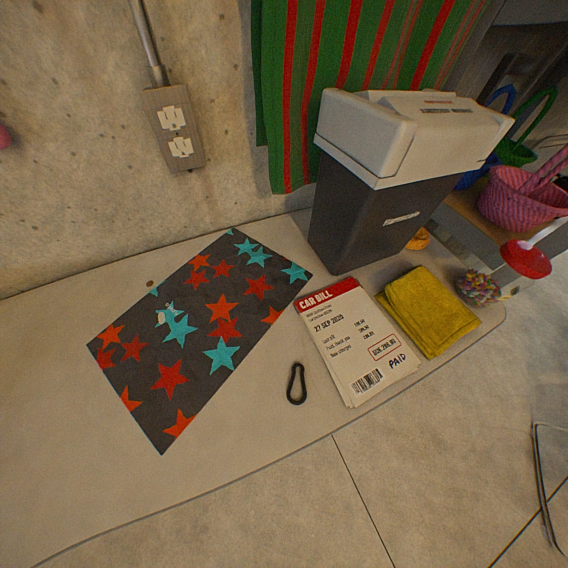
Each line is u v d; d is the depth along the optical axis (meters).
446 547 0.590
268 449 0.237
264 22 0.171
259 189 0.438
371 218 0.263
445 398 0.886
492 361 0.976
